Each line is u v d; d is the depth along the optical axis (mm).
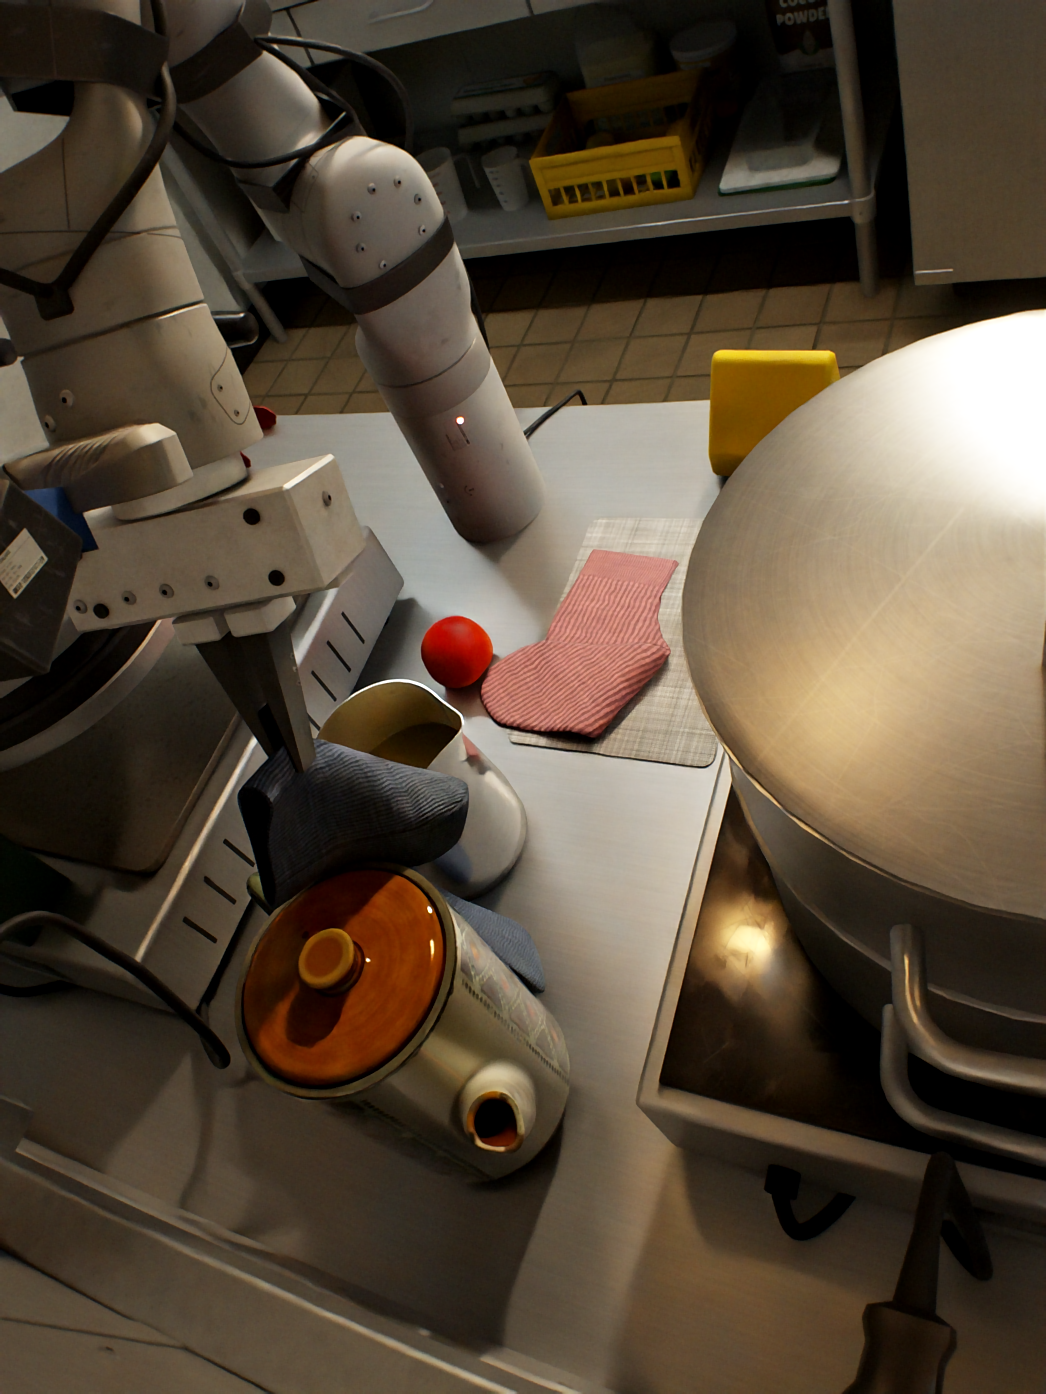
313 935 483
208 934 701
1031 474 348
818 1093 462
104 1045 729
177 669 800
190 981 690
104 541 396
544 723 755
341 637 808
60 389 356
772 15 2361
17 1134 479
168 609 405
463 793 521
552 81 2632
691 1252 534
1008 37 1622
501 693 789
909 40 1678
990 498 348
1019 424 364
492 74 2853
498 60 2813
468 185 2730
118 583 404
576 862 688
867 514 363
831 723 325
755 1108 468
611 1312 530
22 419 2421
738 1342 503
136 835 710
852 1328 491
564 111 2518
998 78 1679
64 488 329
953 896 287
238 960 733
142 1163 666
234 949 740
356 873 497
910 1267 304
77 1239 366
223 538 384
